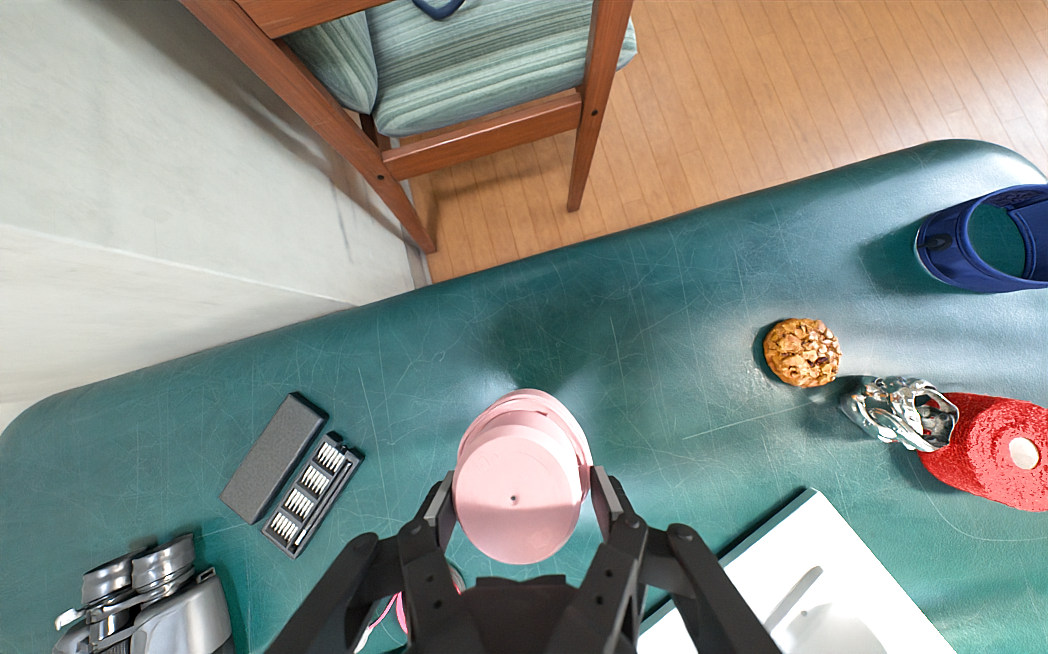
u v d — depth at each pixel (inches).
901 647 8.85
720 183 33.76
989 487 10.08
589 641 2.53
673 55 36.00
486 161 35.93
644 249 13.24
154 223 9.83
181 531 13.12
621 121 35.42
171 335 16.19
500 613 3.07
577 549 12.05
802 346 11.56
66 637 10.91
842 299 12.51
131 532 13.27
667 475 12.19
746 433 12.16
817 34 35.13
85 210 8.31
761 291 12.69
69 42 8.95
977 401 10.74
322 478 12.84
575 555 12.04
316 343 13.76
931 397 10.73
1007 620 10.87
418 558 3.58
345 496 12.80
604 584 3.13
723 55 35.58
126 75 10.19
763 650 2.64
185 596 11.38
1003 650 10.73
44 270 8.64
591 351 12.88
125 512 13.39
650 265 13.08
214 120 13.06
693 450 12.25
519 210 34.93
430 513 4.65
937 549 11.27
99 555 13.24
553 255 13.96
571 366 12.89
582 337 12.97
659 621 11.06
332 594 3.31
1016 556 11.07
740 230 13.05
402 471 12.78
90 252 8.44
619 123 35.41
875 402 12.00
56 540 13.43
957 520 11.33
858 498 11.62
